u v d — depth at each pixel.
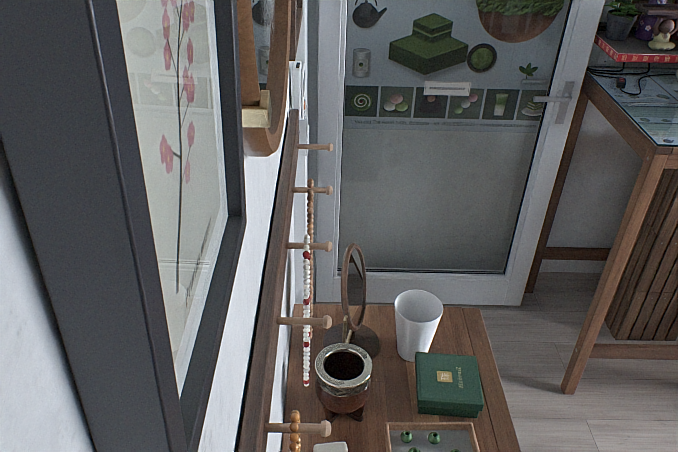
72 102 0.112
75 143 0.117
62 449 0.155
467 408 1.021
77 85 0.110
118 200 0.124
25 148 0.117
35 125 0.114
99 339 0.148
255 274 0.575
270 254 0.660
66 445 0.157
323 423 0.513
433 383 1.047
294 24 0.739
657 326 2.528
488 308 2.624
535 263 2.606
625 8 1.882
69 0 0.101
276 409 0.877
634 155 2.360
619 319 2.444
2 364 0.125
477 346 1.180
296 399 1.064
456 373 1.067
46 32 0.104
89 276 0.136
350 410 0.984
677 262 2.244
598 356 2.128
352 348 1.013
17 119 0.114
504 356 2.394
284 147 0.872
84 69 0.108
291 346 1.168
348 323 1.038
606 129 2.296
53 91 0.110
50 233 0.129
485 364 1.142
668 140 1.670
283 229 0.701
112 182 0.122
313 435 1.003
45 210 0.126
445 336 1.201
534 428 2.116
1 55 0.106
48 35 0.104
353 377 1.049
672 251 2.214
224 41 0.261
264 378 0.517
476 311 1.264
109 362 0.153
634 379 2.312
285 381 1.074
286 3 0.634
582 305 2.655
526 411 2.175
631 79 2.054
